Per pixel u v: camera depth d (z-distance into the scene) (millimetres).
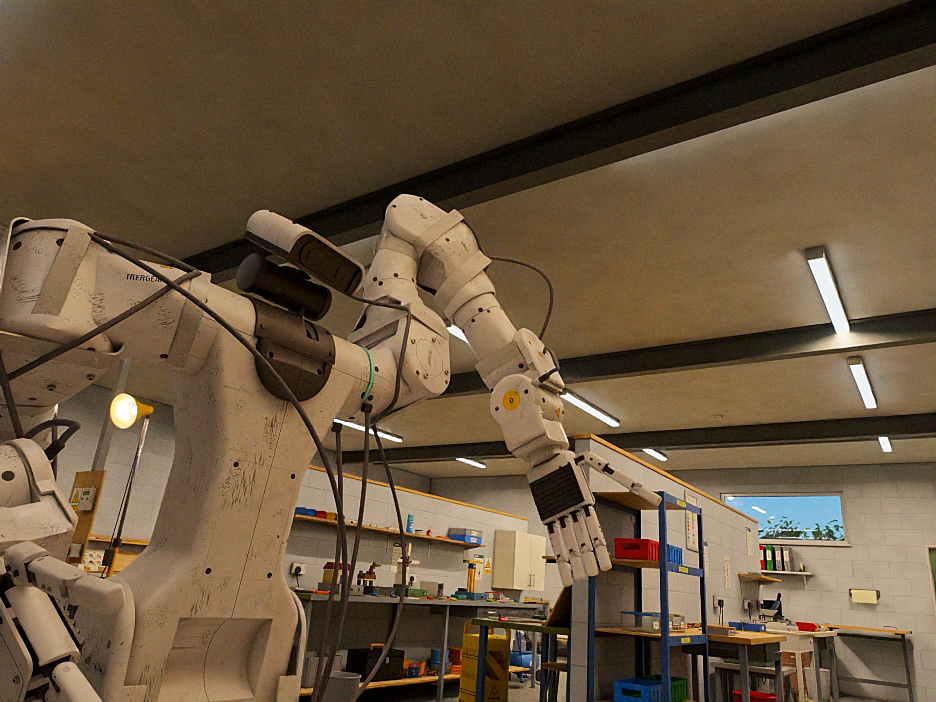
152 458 9278
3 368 569
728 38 2645
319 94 3131
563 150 3223
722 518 6383
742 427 8331
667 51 2730
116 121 3440
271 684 714
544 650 4706
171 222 4421
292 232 739
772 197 3646
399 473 13569
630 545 4037
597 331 5691
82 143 3646
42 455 498
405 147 3466
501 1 2558
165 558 675
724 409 7673
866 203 3633
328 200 4015
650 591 4585
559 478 932
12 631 381
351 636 6289
